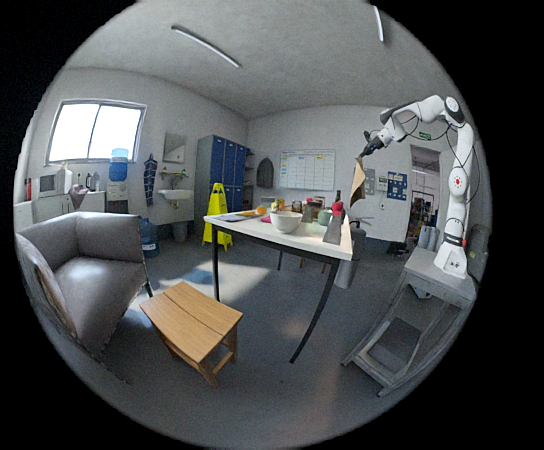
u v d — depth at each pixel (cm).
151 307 37.2
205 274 135.6
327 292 38.9
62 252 27.9
